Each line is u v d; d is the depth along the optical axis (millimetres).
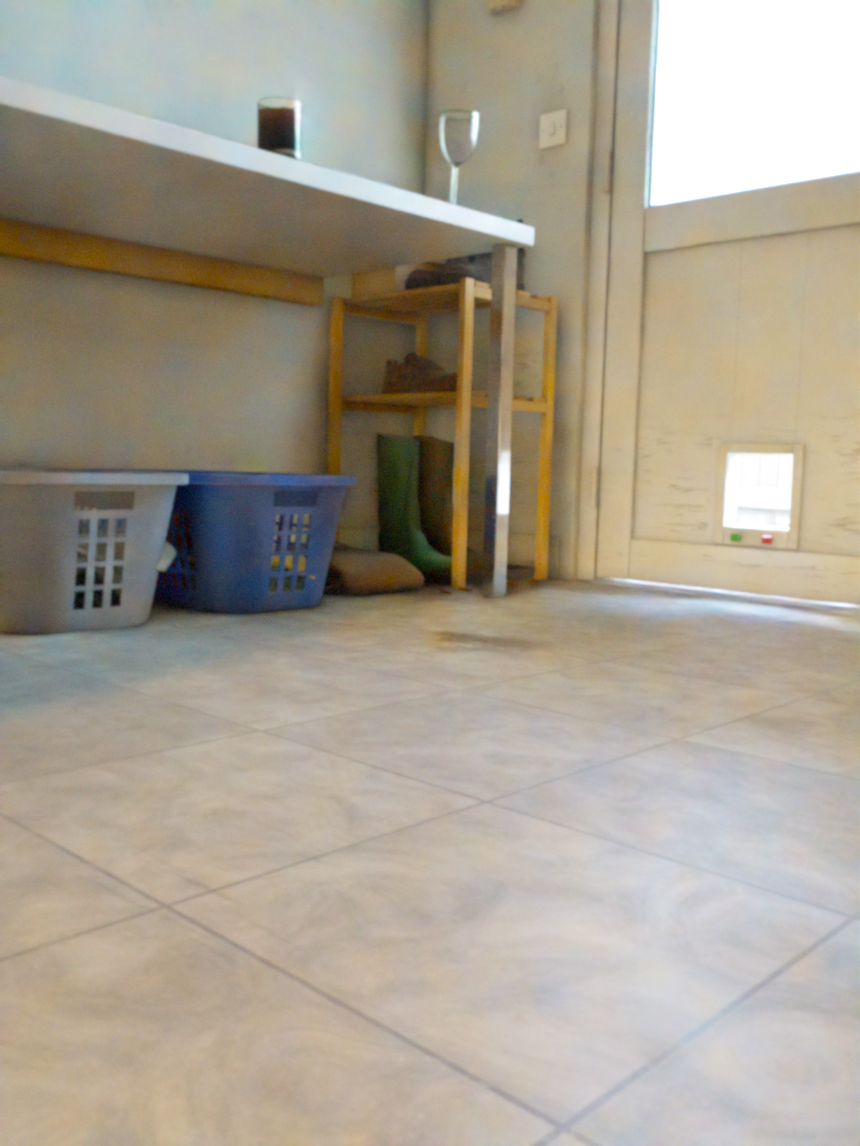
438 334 3106
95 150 1684
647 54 2610
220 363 2654
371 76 2925
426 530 2941
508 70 2873
